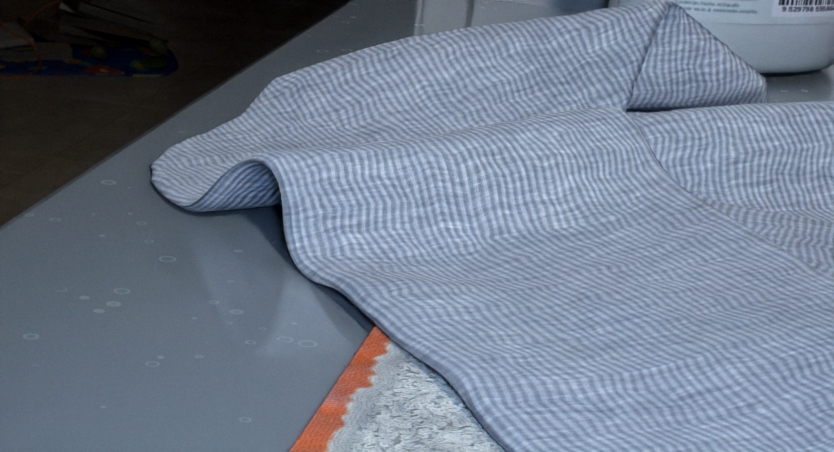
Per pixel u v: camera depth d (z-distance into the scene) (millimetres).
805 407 315
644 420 311
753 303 359
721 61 510
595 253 394
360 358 337
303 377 335
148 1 4459
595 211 416
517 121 427
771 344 336
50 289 367
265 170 400
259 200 416
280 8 4503
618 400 317
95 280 374
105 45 3910
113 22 3883
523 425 306
